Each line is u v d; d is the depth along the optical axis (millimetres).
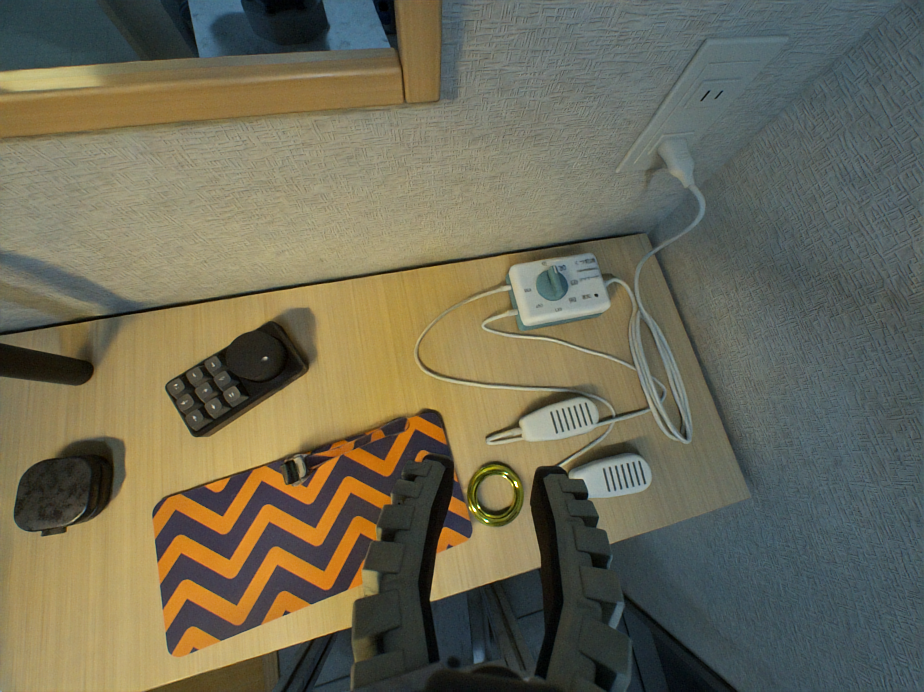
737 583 460
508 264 428
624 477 351
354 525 328
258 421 348
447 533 336
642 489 351
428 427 361
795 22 224
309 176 256
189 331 364
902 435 267
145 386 344
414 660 78
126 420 334
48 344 345
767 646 430
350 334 382
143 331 359
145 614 295
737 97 278
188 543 310
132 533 310
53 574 295
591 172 330
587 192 361
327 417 356
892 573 290
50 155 196
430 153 262
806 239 306
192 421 317
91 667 281
